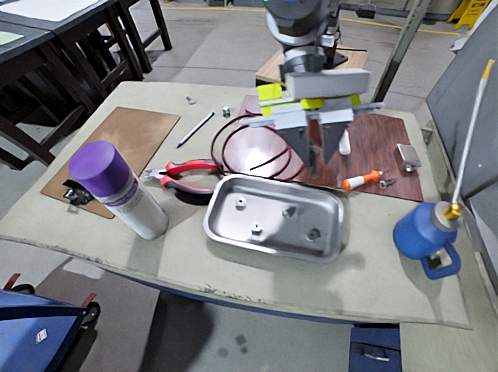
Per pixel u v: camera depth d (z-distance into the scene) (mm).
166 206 442
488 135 422
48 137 1401
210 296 586
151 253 391
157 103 616
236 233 411
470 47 501
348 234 415
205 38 2789
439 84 602
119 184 271
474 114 271
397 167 497
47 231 405
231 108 598
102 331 1045
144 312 1107
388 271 377
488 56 450
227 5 3560
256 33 2866
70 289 1148
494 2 3839
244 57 2477
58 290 1143
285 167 487
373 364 694
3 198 1462
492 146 410
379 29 3121
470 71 490
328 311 344
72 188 442
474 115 271
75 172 239
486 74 257
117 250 391
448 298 348
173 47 2664
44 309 758
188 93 638
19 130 1220
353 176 481
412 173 489
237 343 1047
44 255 1247
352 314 341
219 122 569
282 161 499
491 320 355
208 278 371
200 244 402
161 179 451
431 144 609
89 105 1660
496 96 417
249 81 2199
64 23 1339
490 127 420
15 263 1219
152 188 464
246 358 1010
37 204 438
